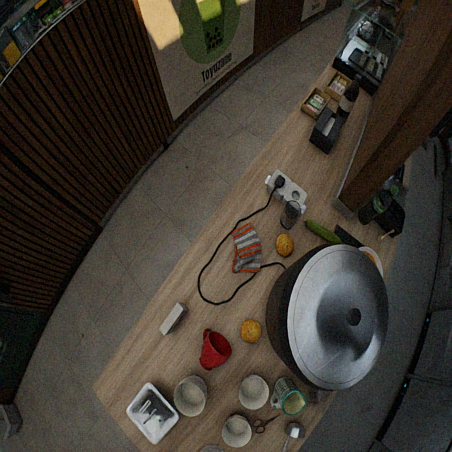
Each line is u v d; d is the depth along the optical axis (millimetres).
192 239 1734
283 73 2434
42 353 1359
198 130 2121
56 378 1286
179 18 1204
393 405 1086
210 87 2065
